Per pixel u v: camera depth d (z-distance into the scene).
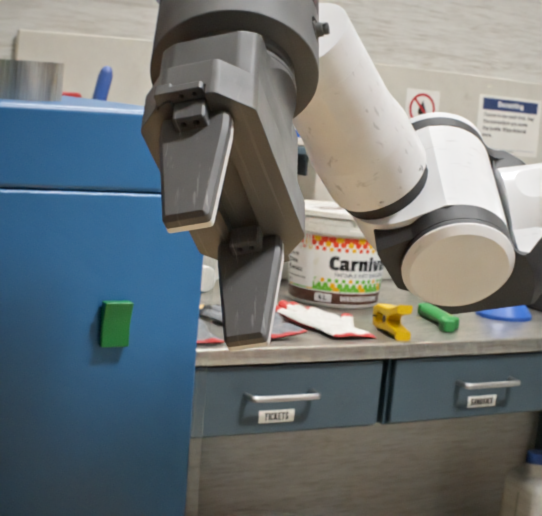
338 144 0.773
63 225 0.841
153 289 0.886
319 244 2.485
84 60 2.477
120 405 0.887
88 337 0.865
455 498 3.238
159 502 0.917
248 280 0.583
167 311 0.894
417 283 0.818
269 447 2.904
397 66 2.878
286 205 0.583
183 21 0.594
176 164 0.516
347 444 3.021
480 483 3.275
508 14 3.059
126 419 0.891
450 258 0.803
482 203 0.809
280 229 0.596
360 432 3.035
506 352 2.351
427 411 2.285
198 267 0.902
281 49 0.606
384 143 0.779
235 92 0.532
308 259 2.504
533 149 3.136
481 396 2.348
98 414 0.879
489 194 0.824
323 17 0.753
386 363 2.247
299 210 0.596
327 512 3.025
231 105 0.532
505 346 2.343
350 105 0.754
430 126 0.862
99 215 0.854
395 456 3.106
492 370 2.352
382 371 2.258
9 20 2.406
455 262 0.806
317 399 2.152
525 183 0.850
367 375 2.199
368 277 2.517
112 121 0.847
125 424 0.892
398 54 2.906
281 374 2.104
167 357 0.901
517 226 0.836
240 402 2.071
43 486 0.865
